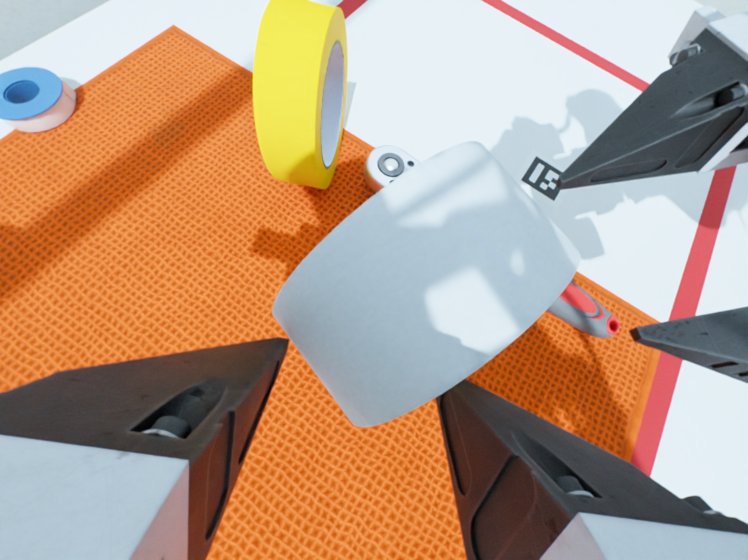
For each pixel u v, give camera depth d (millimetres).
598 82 334
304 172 190
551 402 215
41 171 228
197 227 228
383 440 195
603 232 270
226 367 66
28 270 205
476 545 63
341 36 188
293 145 172
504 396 213
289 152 176
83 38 276
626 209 281
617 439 212
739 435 224
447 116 294
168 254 219
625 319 242
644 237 273
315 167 184
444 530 183
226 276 218
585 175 123
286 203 242
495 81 317
